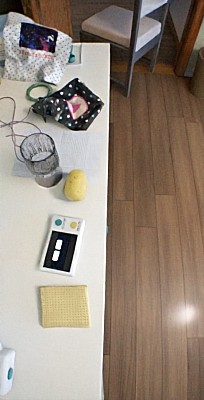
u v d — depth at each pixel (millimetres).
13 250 521
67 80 735
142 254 1362
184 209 1467
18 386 414
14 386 413
